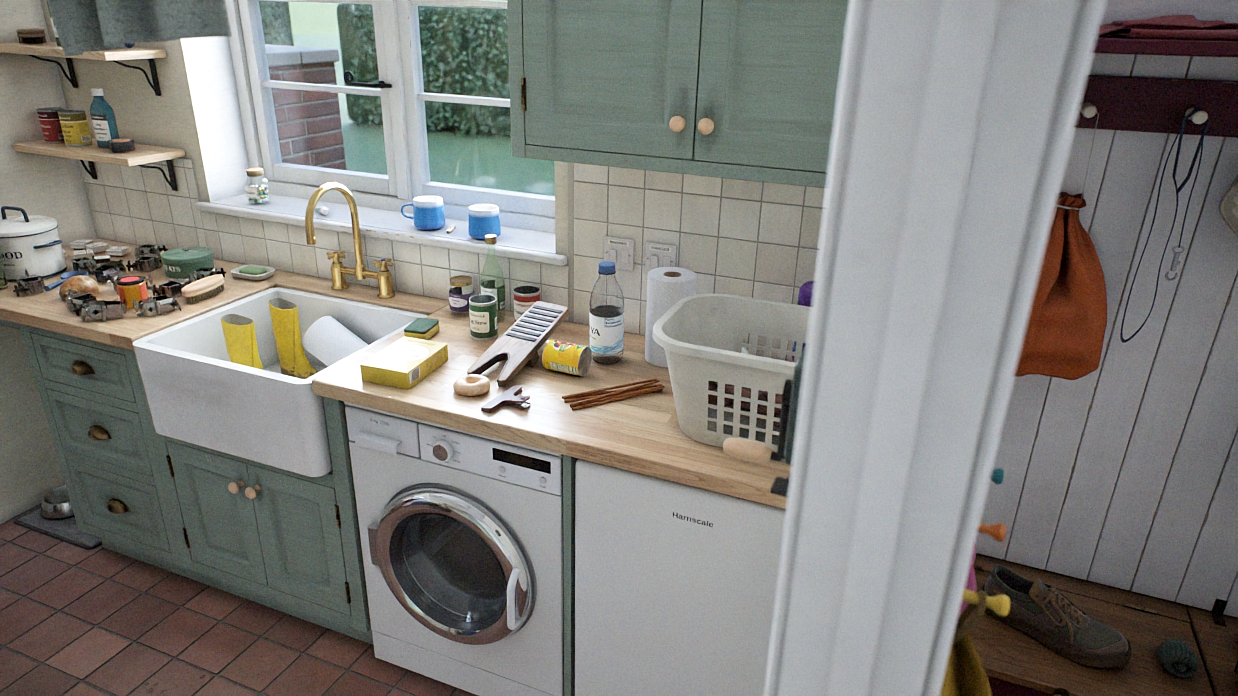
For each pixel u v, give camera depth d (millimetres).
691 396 1659
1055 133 522
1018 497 1998
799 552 703
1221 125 1568
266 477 2200
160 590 2578
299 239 2628
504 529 1909
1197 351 1735
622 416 1816
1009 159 532
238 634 2408
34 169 2779
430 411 1838
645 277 2189
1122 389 1819
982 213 550
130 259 2787
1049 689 1702
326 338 2400
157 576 2640
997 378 591
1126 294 1749
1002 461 1981
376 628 2259
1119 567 1963
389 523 2013
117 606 2509
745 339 2139
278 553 2302
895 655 702
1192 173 1628
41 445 2964
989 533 1068
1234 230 1576
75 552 2744
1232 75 1550
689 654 1813
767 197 1981
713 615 1747
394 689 2232
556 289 2313
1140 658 1776
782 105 1613
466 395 1887
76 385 2390
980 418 600
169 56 2578
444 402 1860
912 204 554
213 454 2255
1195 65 1566
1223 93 1550
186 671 2276
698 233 2085
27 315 2308
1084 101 1639
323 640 2392
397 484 2021
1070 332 1731
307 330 2411
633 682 1913
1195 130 1586
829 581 701
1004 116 525
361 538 2148
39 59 2664
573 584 1914
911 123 547
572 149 1822
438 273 2457
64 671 2270
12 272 2528
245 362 2307
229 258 2784
